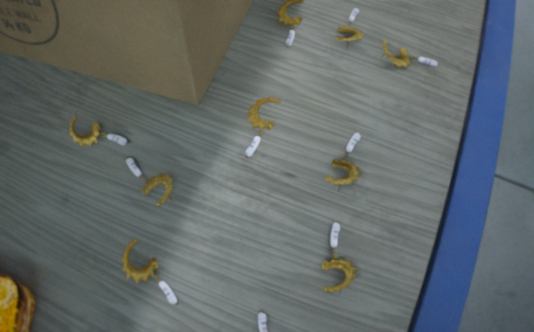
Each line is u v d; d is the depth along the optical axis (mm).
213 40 413
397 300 348
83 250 366
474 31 478
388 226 376
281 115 425
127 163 398
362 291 352
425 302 365
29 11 385
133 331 337
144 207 384
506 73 475
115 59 408
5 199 387
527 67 727
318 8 489
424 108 430
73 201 386
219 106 430
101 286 353
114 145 412
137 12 347
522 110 685
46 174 398
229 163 403
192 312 345
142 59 396
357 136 410
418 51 462
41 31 407
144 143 412
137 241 359
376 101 433
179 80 404
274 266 362
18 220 377
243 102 432
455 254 383
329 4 492
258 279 357
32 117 427
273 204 386
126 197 388
